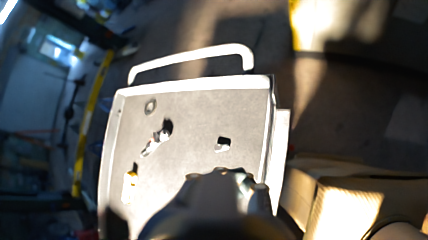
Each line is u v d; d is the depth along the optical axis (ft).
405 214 0.328
